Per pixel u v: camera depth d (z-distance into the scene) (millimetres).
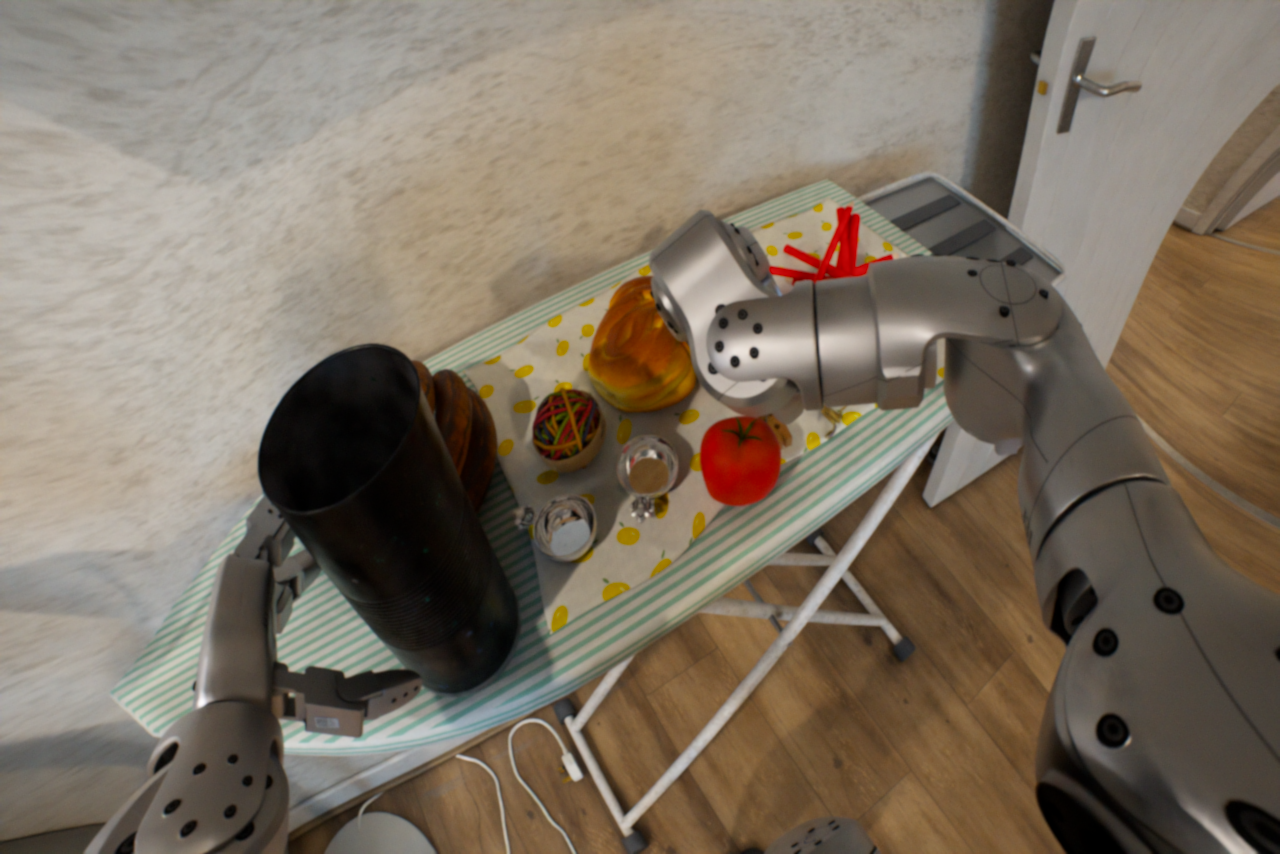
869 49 746
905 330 261
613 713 1211
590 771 1106
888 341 265
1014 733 1075
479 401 513
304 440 299
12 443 421
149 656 385
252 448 560
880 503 779
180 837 171
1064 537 175
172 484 511
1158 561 140
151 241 394
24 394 406
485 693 379
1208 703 111
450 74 489
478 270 628
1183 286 2035
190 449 507
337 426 320
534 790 1103
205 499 546
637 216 708
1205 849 102
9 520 451
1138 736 113
